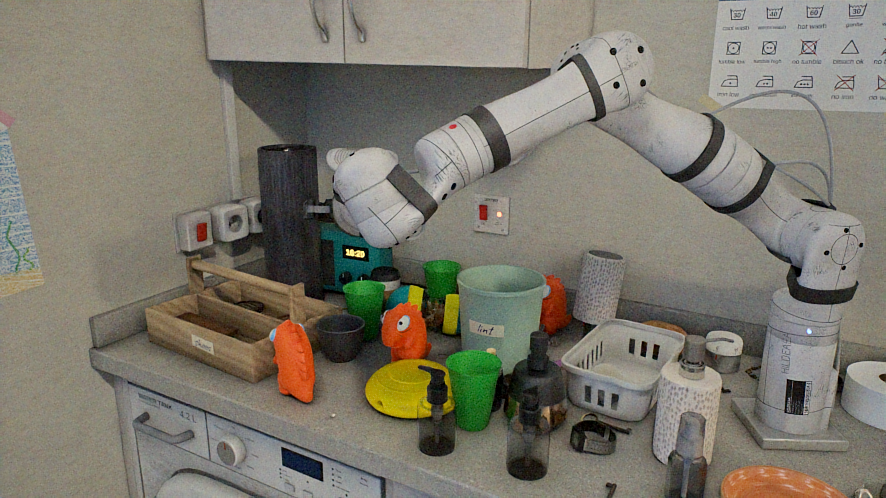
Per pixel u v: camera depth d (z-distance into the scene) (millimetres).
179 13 1352
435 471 924
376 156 681
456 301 1334
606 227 1388
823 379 972
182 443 1271
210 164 1476
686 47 1228
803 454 975
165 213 1395
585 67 739
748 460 959
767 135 1197
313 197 1417
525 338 1149
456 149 704
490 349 1065
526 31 1046
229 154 1501
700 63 1223
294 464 1118
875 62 1092
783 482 889
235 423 1177
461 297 1163
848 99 1123
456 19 1091
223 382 1163
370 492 1045
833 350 966
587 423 1017
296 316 1217
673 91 1258
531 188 1451
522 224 1483
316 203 931
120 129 1279
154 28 1309
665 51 1248
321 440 1018
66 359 1257
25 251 1160
